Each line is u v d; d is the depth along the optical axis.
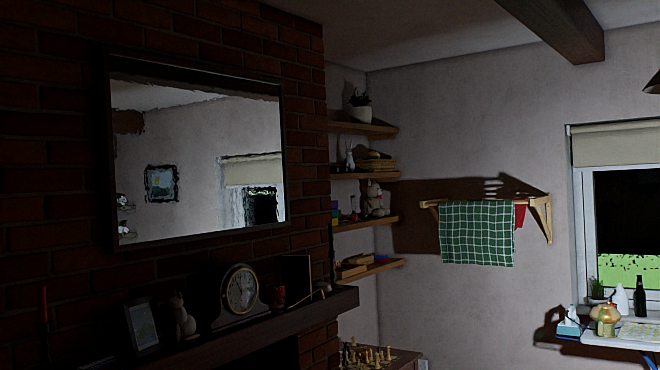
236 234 2.095
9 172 1.404
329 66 3.496
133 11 1.740
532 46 3.241
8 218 1.398
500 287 3.402
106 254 1.629
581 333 2.867
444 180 3.581
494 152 3.391
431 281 3.659
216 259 2.002
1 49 1.404
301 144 2.463
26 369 1.427
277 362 2.461
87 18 1.608
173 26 1.881
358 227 3.255
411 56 3.445
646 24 2.909
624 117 2.985
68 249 1.533
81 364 1.549
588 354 3.132
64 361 1.508
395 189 3.783
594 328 2.903
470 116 3.468
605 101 3.035
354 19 2.580
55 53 1.522
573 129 3.177
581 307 3.270
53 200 1.499
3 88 1.400
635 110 2.954
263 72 2.270
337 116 3.552
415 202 3.703
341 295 2.395
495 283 3.419
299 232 2.435
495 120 3.380
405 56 3.436
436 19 2.650
